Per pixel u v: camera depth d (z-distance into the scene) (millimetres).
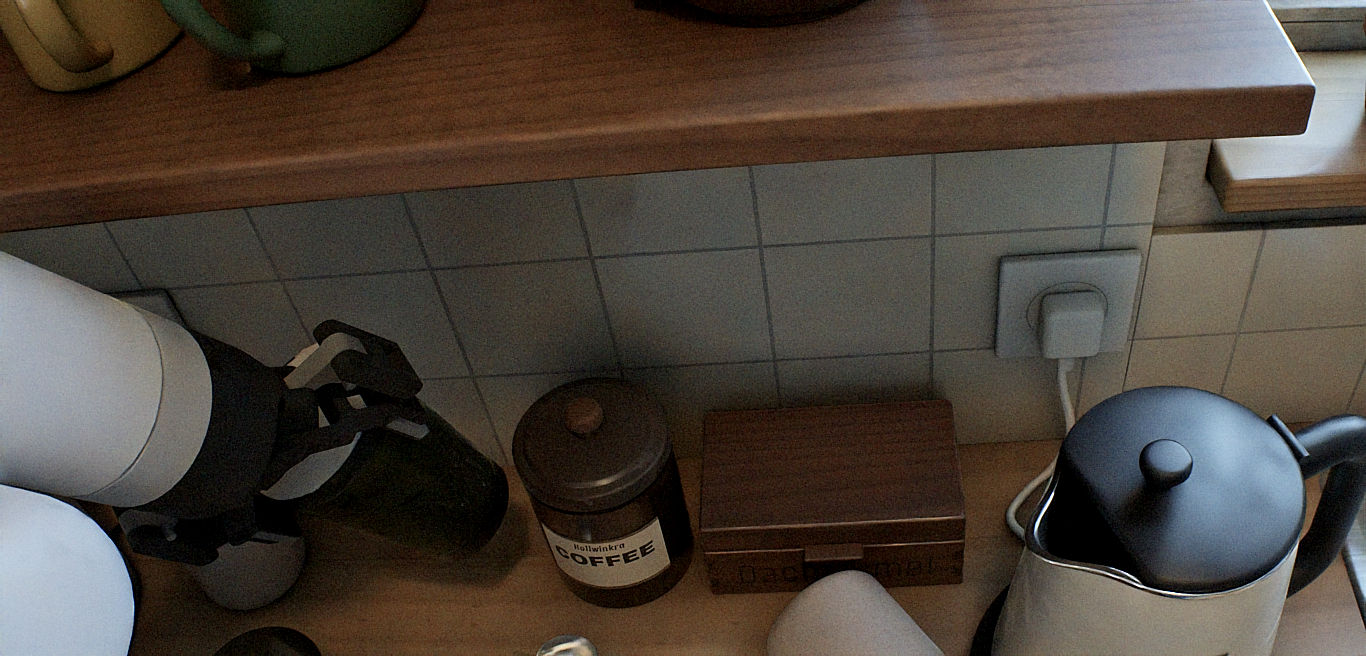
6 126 460
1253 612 517
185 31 403
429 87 432
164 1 391
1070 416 772
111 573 323
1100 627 539
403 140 410
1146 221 680
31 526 301
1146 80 385
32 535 299
